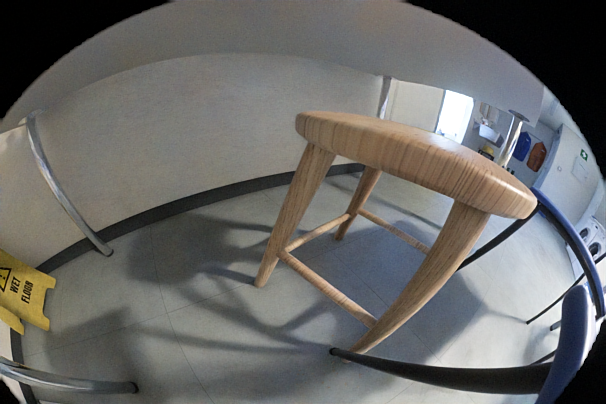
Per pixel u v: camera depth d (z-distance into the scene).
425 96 0.659
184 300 0.453
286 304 0.460
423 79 0.298
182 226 0.661
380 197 0.836
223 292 0.478
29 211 0.251
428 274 0.149
